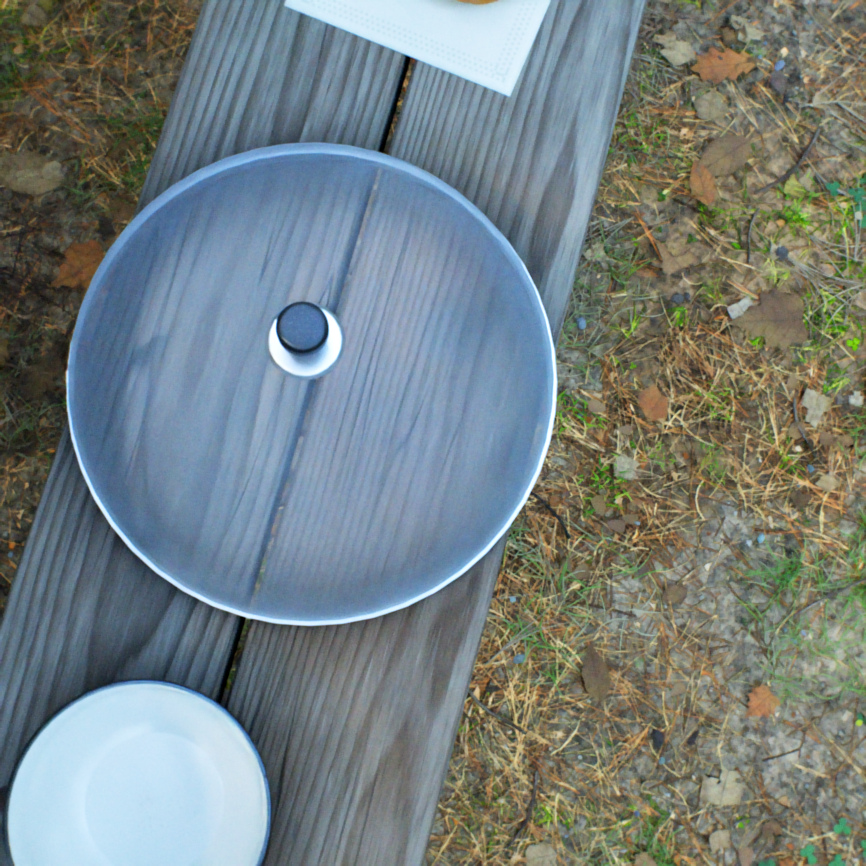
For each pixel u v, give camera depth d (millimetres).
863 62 1319
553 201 814
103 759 737
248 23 825
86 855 722
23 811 699
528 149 819
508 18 834
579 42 834
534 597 1204
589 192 816
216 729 730
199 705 724
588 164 819
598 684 1194
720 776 1184
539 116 823
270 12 827
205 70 818
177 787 736
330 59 823
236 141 810
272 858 735
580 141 822
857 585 1223
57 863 710
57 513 763
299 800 741
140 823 732
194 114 812
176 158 806
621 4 840
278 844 736
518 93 825
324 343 654
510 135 820
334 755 747
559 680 1193
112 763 737
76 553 760
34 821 708
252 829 717
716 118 1299
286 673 754
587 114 825
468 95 824
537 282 804
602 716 1187
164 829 732
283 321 648
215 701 695
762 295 1267
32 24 1281
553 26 835
